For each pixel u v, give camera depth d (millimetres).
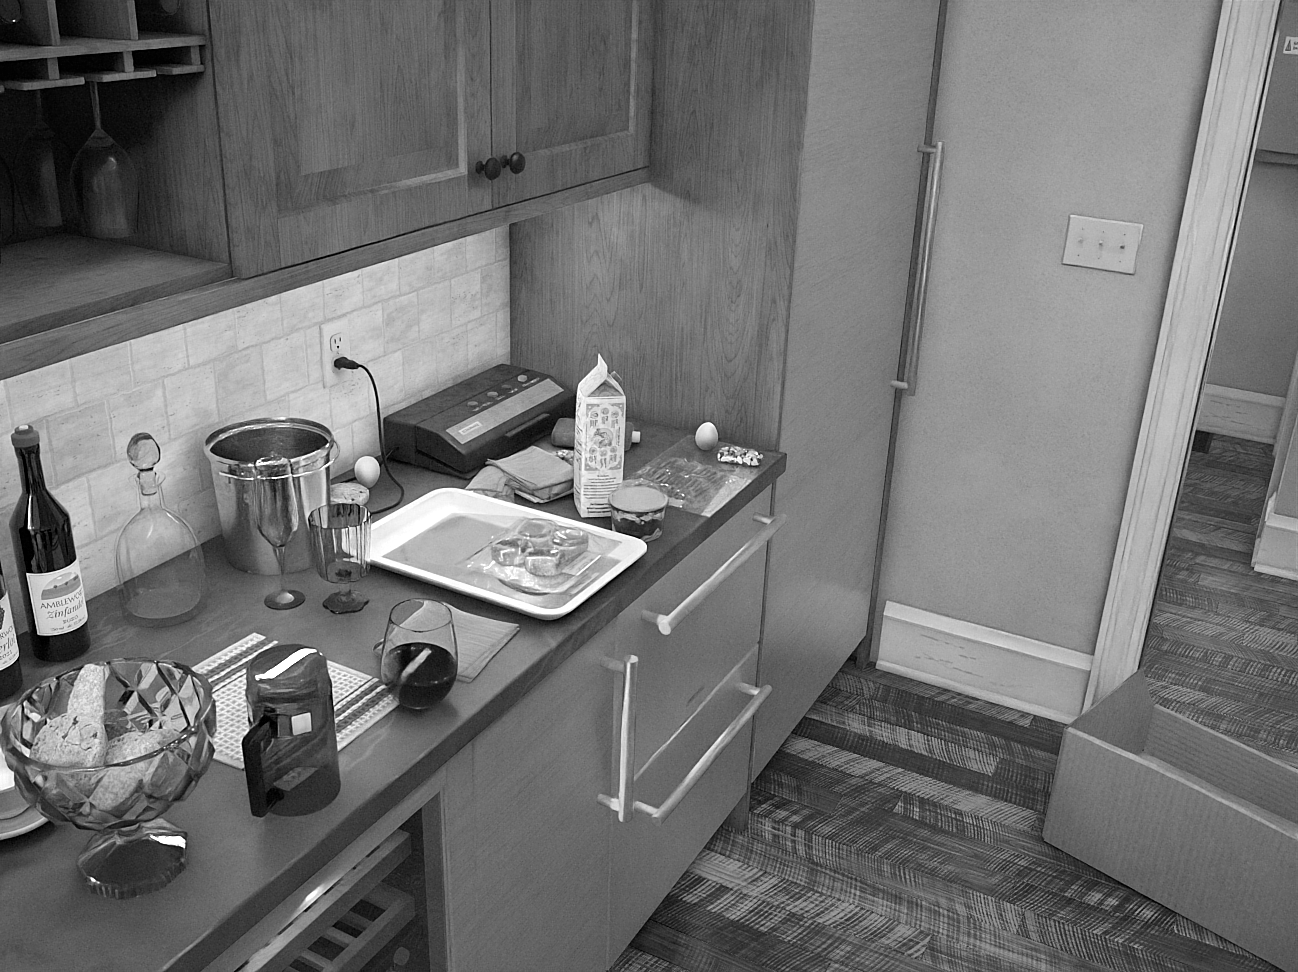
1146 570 2980
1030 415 3003
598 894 2111
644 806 2159
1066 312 2880
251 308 1946
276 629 1730
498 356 2595
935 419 3123
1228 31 2507
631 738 1939
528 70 1919
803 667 2895
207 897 1247
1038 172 2805
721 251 2320
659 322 2435
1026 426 3017
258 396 2002
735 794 2654
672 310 2412
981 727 3172
